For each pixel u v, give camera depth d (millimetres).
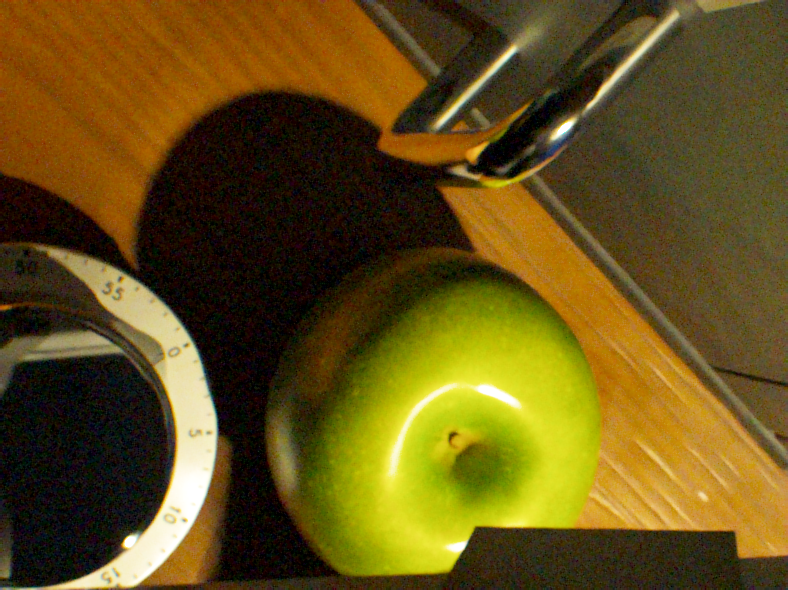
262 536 388
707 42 262
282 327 385
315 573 394
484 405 340
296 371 341
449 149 273
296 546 392
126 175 367
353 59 385
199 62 371
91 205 364
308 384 336
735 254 334
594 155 348
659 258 373
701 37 262
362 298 341
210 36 371
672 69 281
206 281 376
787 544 448
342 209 388
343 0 383
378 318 336
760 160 285
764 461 443
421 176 290
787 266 318
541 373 344
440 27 353
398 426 330
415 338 333
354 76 386
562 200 392
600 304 418
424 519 336
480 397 338
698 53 268
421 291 339
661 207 344
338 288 353
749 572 83
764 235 313
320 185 385
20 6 353
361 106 387
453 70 326
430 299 338
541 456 345
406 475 334
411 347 332
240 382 382
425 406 332
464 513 340
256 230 380
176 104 369
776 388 389
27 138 357
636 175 339
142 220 369
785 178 284
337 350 335
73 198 362
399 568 339
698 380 432
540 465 345
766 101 264
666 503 432
